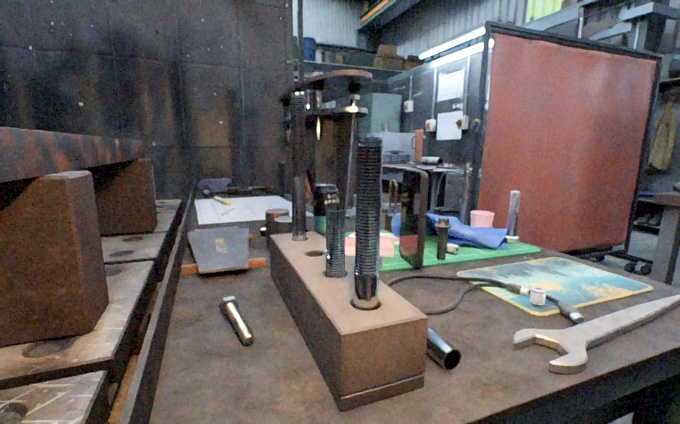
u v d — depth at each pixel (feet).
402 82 15.483
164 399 0.820
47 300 1.318
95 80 4.814
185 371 0.923
